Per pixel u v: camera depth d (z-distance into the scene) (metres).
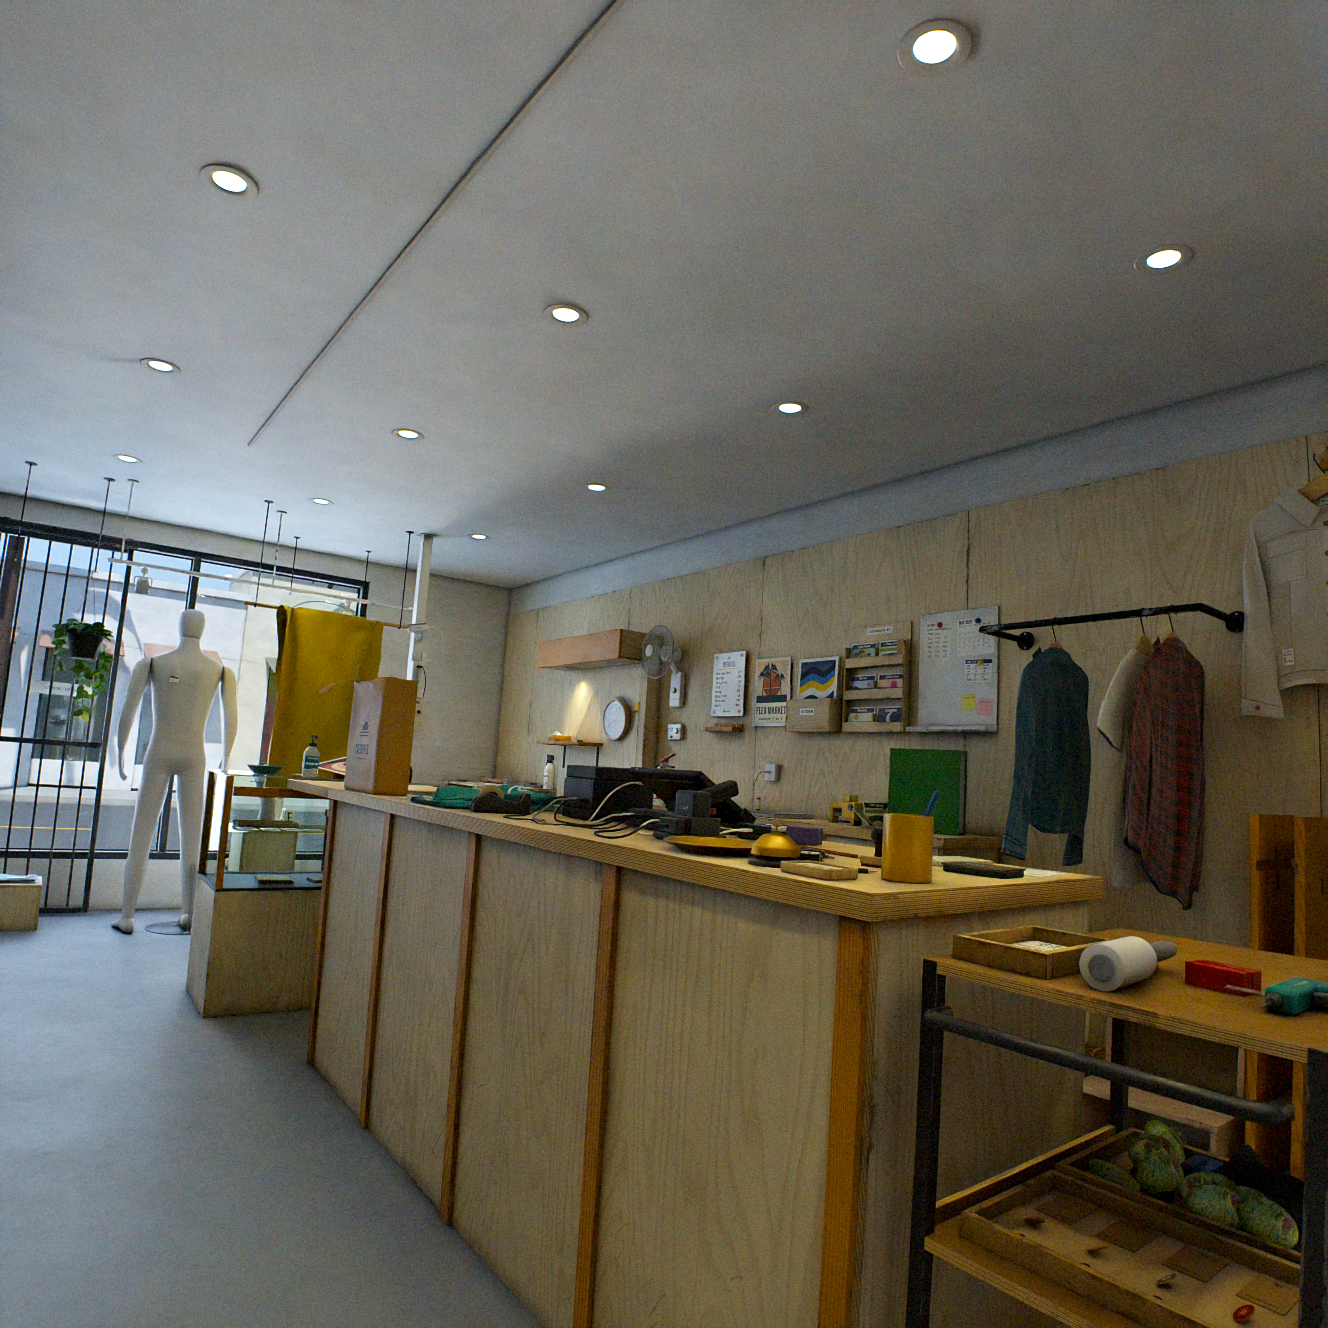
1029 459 3.336
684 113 1.751
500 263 2.346
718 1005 1.305
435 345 2.848
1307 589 2.439
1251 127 1.644
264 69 1.675
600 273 2.369
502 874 1.916
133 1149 2.129
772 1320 1.136
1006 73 1.580
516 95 1.725
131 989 3.512
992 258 2.171
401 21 1.548
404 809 2.386
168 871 5.298
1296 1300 0.873
